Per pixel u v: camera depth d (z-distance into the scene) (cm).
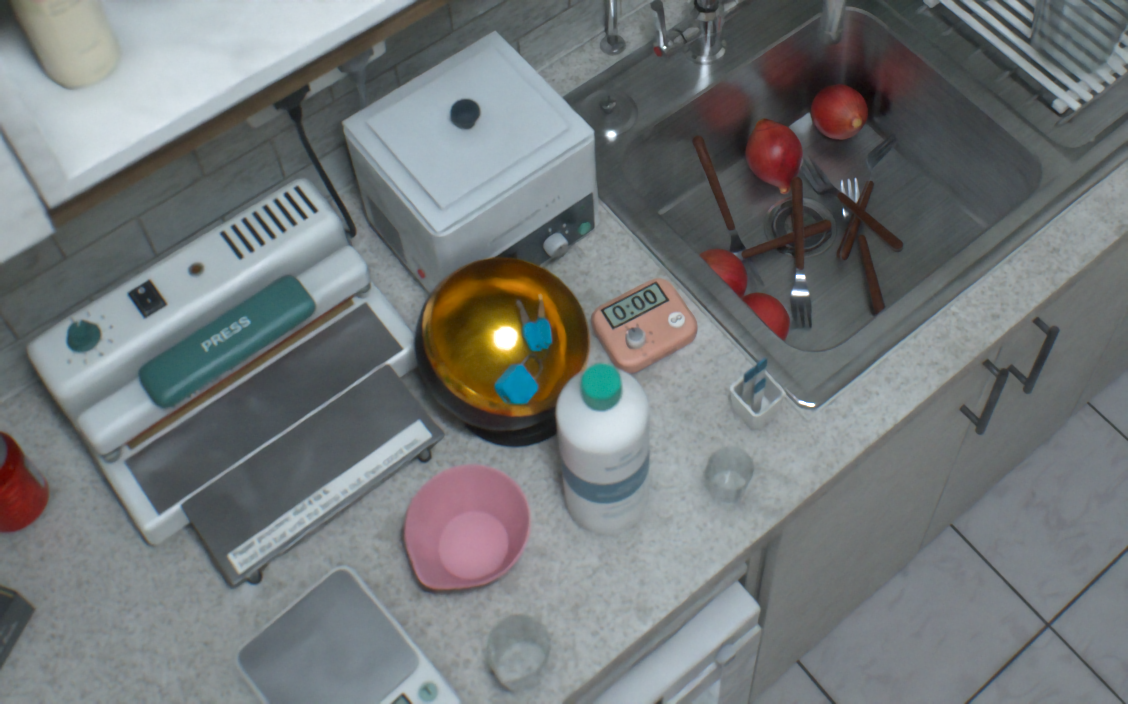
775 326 168.3
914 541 213.5
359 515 143.2
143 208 146.0
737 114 183.6
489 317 151.3
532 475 145.9
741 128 186.4
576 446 127.5
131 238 147.7
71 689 133.1
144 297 141.7
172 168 145.0
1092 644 224.3
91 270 146.8
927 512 205.5
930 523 213.1
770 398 149.8
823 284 178.8
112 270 148.9
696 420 149.7
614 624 137.2
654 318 153.8
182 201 149.2
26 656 134.8
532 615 137.6
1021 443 220.6
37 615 137.1
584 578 139.7
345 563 140.4
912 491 188.9
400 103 149.1
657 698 160.4
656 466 146.6
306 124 154.6
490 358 150.4
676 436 148.6
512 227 148.8
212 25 100.9
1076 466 241.7
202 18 101.2
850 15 184.1
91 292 148.9
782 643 196.4
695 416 149.9
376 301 152.0
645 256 161.3
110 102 96.8
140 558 140.5
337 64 129.5
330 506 138.5
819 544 172.4
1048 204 165.7
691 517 143.5
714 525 143.0
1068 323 186.3
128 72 98.3
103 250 146.0
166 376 137.7
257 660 132.8
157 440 142.4
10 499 136.8
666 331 152.9
